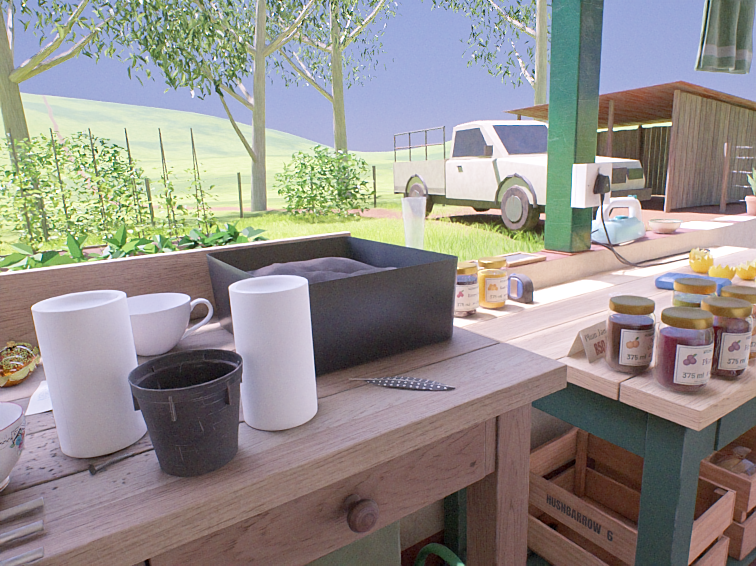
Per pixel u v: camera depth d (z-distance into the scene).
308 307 0.505
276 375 0.485
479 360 0.653
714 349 0.792
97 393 0.455
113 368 0.461
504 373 0.610
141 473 0.437
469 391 0.566
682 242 1.816
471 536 0.707
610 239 1.591
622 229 1.610
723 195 9.395
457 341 0.726
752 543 1.253
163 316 0.686
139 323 0.674
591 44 1.378
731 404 0.757
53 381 0.450
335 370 0.633
